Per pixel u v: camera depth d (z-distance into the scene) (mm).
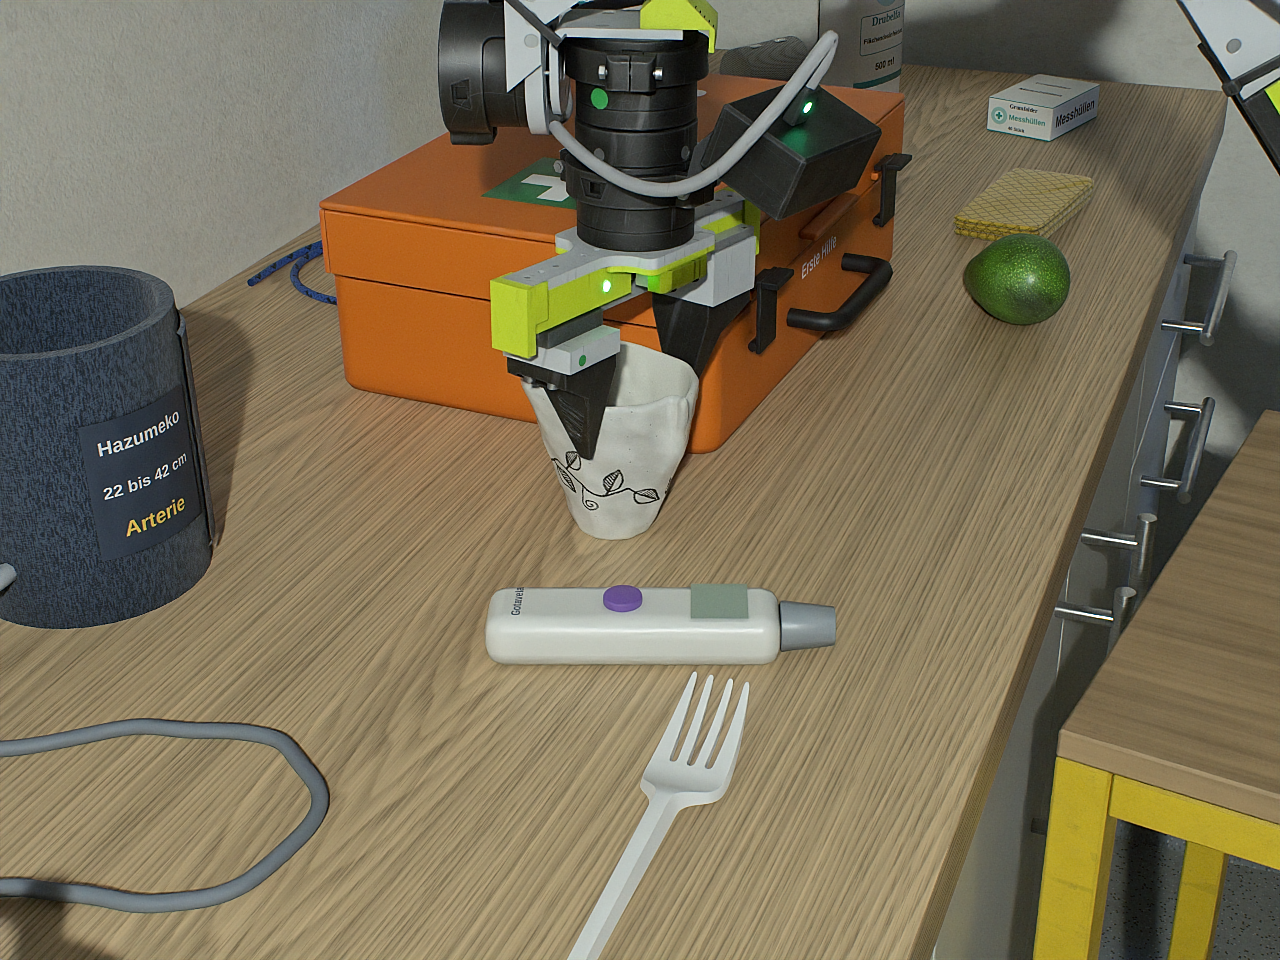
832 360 1105
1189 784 806
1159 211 1337
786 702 782
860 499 945
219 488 968
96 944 653
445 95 793
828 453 993
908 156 1167
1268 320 1763
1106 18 1691
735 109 748
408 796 727
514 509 941
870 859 688
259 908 669
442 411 1049
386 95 1411
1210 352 1799
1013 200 1313
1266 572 953
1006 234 1276
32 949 651
